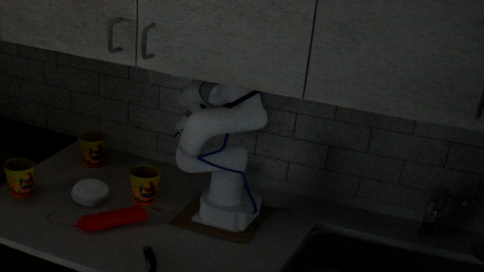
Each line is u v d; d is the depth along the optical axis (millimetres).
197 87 1719
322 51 1411
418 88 1345
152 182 1828
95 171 2049
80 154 2154
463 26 1264
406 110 1372
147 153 2131
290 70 1458
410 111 1368
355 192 1859
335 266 1816
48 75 2208
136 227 1755
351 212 1845
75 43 1691
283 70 1465
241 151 1712
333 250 1804
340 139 1824
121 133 2157
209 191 1821
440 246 1671
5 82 2309
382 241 1728
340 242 1785
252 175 1985
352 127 1796
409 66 1338
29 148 2367
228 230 1739
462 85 1302
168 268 1580
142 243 1683
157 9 1552
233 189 1733
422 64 1325
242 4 1455
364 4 1337
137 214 1753
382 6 1322
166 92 2023
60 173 2027
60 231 1721
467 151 1674
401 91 1363
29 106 2297
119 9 1598
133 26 1597
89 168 2066
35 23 1727
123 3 1587
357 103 1415
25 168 1908
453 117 1331
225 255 1639
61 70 2175
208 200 1773
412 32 1313
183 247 1670
